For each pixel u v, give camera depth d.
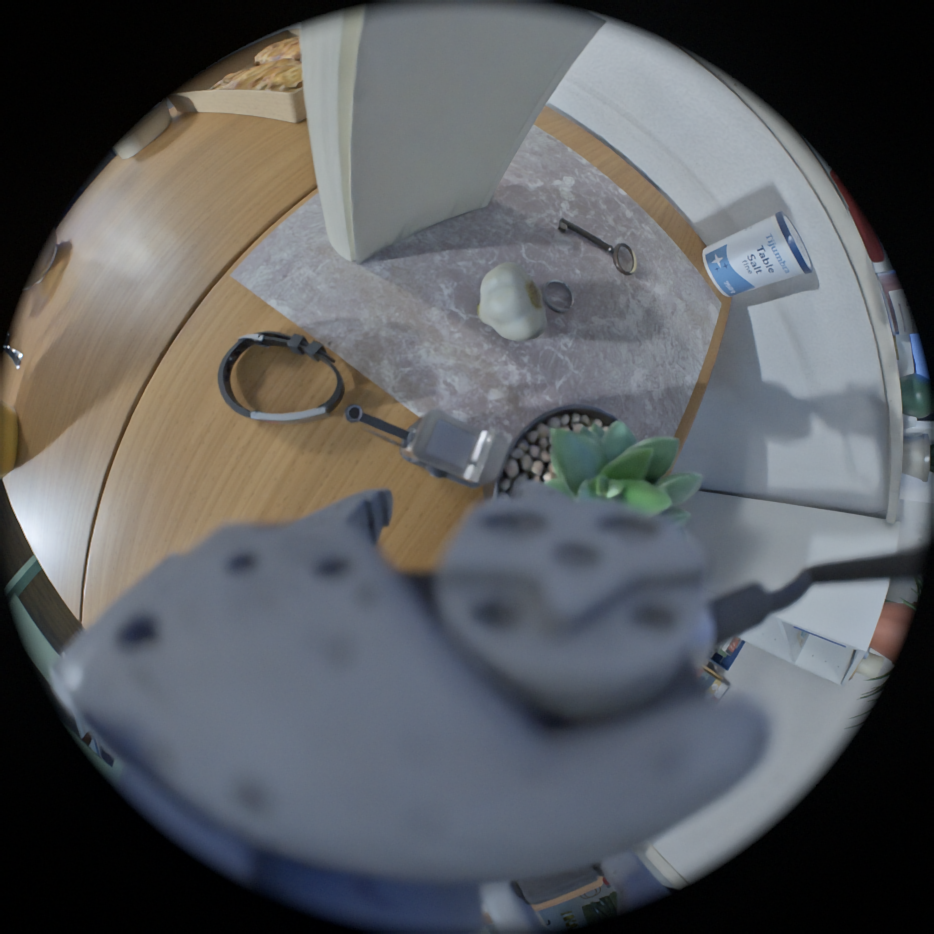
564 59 0.051
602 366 0.219
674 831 0.562
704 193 0.211
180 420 0.155
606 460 0.125
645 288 0.228
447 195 0.155
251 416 0.153
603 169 0.216
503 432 0.203
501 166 0.143
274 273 0.163
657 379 0.232
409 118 0.075
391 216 0.148
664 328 0.234
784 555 0.461
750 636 0.762
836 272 0.133
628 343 0.224
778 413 0.395
